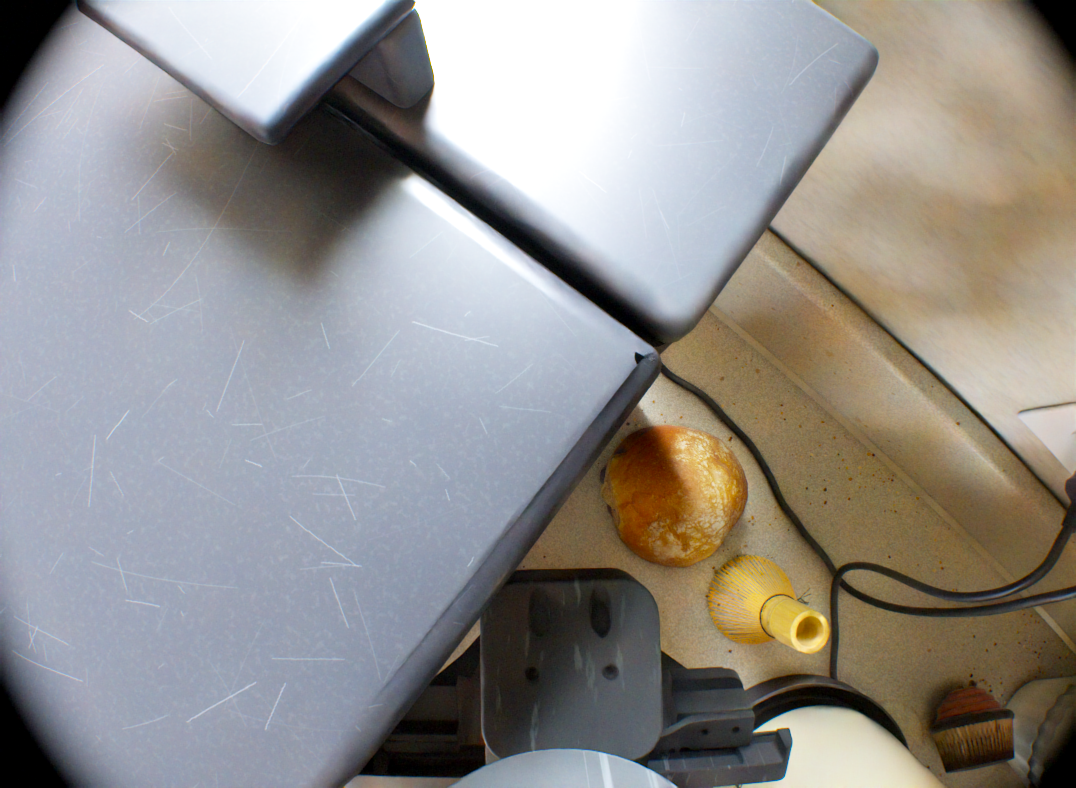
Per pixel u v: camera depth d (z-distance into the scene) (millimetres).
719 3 101
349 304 90
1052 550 239
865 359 335
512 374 89
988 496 344
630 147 96
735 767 187
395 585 84
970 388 310
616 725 133
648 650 136
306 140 94
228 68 71
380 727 82
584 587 139
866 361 336
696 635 392
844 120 235
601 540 399
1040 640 397
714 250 93
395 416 88
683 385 413
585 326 91
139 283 89
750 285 365
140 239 91
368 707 81
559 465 88
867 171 248
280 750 79
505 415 88
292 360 88
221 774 78
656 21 100
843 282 326
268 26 73
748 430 415
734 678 201
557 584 140
